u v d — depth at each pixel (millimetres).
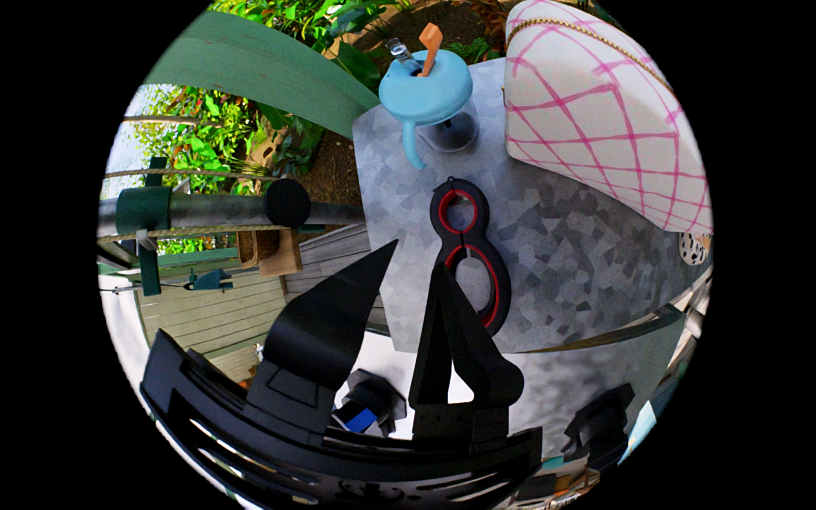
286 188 227
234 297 1377
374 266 71
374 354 405
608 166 68
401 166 233
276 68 130
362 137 260
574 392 189
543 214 161
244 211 183
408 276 240
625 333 160
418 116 118
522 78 55
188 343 738
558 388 210
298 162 1619
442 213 192
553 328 157
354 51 815
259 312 1598
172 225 96
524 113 82
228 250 1346
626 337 148
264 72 126
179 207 99
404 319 247
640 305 91
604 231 125
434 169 213
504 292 163
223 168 1689
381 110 241
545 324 162
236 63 84
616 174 68
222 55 57
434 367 77
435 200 189
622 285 111
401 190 235
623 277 111
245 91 137
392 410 388
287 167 1627
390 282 253
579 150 77
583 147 72
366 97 293
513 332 181
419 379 74
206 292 1098
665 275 64
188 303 880
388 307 258
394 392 380
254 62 101
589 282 137
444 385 75
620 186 76
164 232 75
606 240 124
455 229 196
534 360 241
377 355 401
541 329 165
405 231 237
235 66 87
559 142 85
